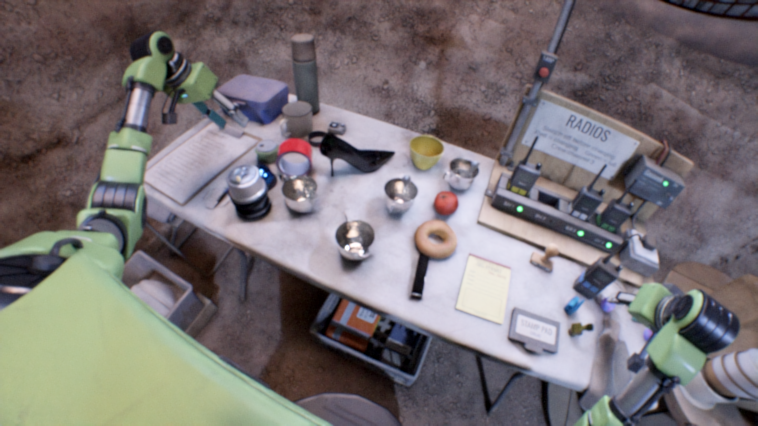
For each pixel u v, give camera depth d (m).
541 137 0.813
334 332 1.212
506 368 1.251
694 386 0.535
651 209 0.800
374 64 1.456
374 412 0.884
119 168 0.401
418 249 0.712
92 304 0.098
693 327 0.274
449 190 0.846
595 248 0.749
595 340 0.603
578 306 0.605
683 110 1.024
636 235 0.690
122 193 0.387
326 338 1.101
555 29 0.587
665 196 0.692
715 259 1.233
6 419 0.073
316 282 0.646
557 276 0.703
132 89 0.419
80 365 0.084
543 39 1.114
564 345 0.593
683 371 0.278
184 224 1.534
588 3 0.938
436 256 0.679
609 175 0.796
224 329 1.226
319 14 1.427
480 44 1.227
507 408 1.141
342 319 1.250
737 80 0.861
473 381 1.207
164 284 1.145
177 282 1.127
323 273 0.647
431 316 0.612
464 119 1.419
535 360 0.569
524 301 0.653
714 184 1.098
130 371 0.087
